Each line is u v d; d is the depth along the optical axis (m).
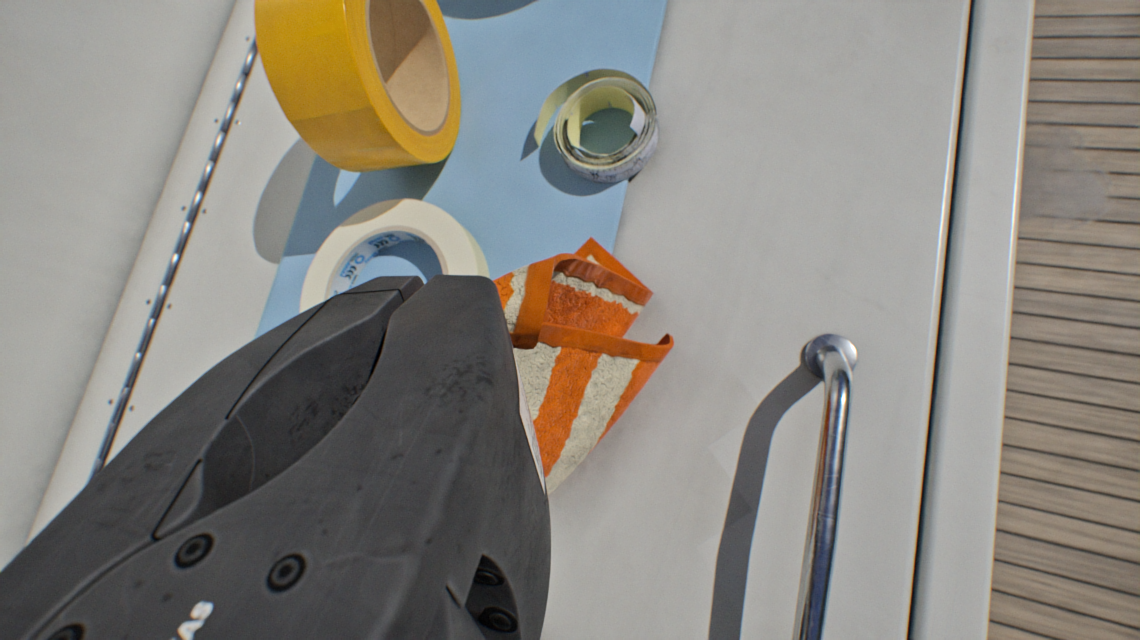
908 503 0.226
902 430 0.233
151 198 0.400
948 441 0.228
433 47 0.311
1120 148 1.023
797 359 0.252
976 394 0.229
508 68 0.332
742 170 0.281
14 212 0.327
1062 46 1.095
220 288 0.363
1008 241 0.239
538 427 0.211
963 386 0.231
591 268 0.204
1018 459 0.952
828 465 0.205
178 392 0.351
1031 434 0.956
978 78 0.260
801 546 0.233
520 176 0.311
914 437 0.231
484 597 0.113
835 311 0.252
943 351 0.238
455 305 0.122
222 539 0.075
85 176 0.359
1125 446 0.915
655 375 0.268
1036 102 1.085
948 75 0.264
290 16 0.234
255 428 0.100
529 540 0.120
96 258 0.372
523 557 0.115
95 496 0.083
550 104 0.307
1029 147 1.066
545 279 0.162
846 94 0.275
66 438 0.373
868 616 0.221
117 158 0.375
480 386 0.094
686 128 0.296
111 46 0.361
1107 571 0.884
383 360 0.103
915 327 0.241
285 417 0.107
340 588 0.067
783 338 0.256
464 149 0.326
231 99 0.401
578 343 0.206
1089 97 1.059
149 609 0.068
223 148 0.395
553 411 0.213
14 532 0.353
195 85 0.417
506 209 0.308
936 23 0.271
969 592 0.214
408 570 0.068
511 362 0.119
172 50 0.397
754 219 0.273
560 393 0.212
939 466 0.227
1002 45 0.260
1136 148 1.016
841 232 0.260
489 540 0.094
